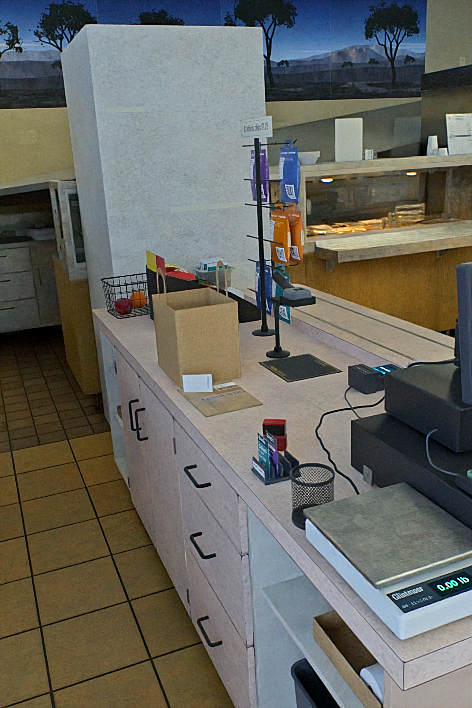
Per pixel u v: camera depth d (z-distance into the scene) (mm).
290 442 1546
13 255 5430
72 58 3120
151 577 2466
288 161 2225
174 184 3023
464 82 4797
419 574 957
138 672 2015
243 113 3060
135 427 2451
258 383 1948
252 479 1382
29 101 5635
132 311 2945
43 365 5106
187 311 1883
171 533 2147
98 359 3897
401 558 982
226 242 3192
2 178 5710
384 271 4578
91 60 2755
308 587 1496
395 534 1043
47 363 5152
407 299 4714
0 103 5555
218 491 1562
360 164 4289
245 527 1459
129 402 2300
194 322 1899
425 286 4746
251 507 1356
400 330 2414
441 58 7042
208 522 1692
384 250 4174
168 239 3078
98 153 2895
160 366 2136
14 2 5404
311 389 1876
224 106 3018
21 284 5513
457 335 1339
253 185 2407
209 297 2171
